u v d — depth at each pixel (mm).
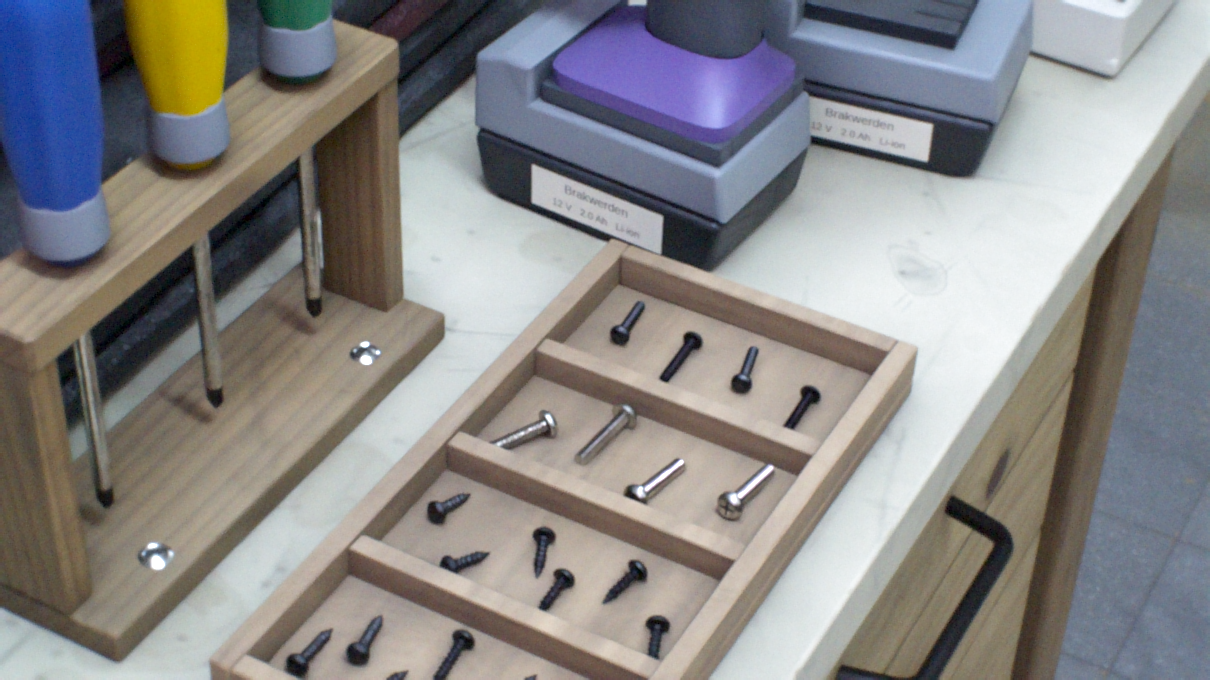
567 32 869
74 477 670
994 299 854
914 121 906
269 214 854
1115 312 1245
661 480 749
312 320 812
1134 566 2134
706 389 794
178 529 725
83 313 643
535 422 768
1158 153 967
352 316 814
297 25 710
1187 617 2083
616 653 677
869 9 905
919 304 850
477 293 847
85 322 645
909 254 875
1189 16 1025
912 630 1094
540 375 796
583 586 716
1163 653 2046
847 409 767
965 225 891
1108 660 2037
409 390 801
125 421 765
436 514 733
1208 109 2772
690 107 825
